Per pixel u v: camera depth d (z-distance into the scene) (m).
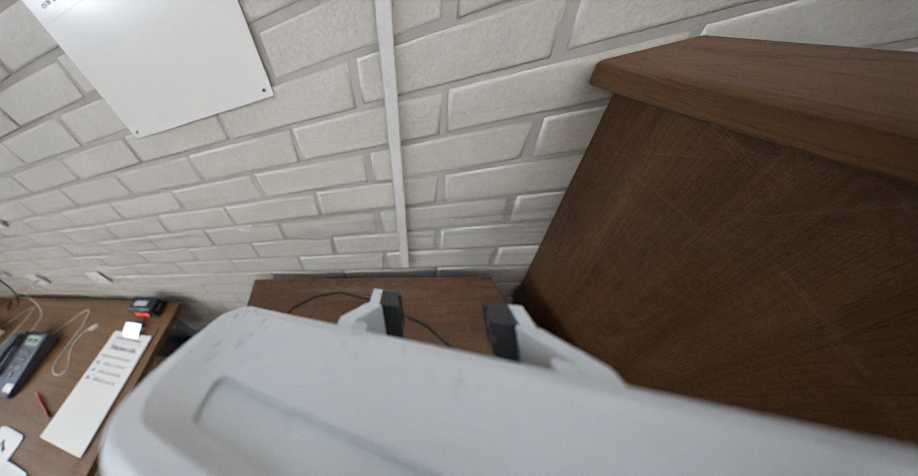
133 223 0.650
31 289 1.305
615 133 0.274
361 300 0.527
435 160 0.369
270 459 0.058
